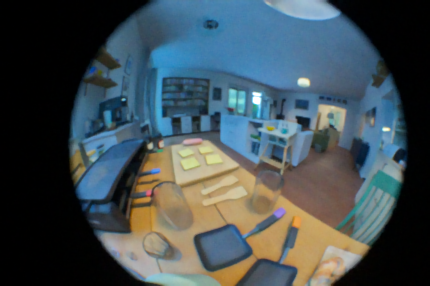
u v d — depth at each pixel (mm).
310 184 1246
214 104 4270
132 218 97
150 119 2810
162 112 2815
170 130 3117
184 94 3139
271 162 1363
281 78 3768
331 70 1566
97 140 207
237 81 4498
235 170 374
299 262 63
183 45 1434
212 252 99
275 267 67
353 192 797
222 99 4410
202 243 114
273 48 1656
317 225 133
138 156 318
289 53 1688
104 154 147
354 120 2738
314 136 2911
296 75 2992
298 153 1598
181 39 1166
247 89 5154
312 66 1898
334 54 865
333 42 545
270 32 1064
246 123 1908
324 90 3411
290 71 2800
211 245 113
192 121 3918
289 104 6176
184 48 1584
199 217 173
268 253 100
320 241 90
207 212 191
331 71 1615
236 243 123
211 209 201
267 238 133
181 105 3299
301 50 1370
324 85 2861
